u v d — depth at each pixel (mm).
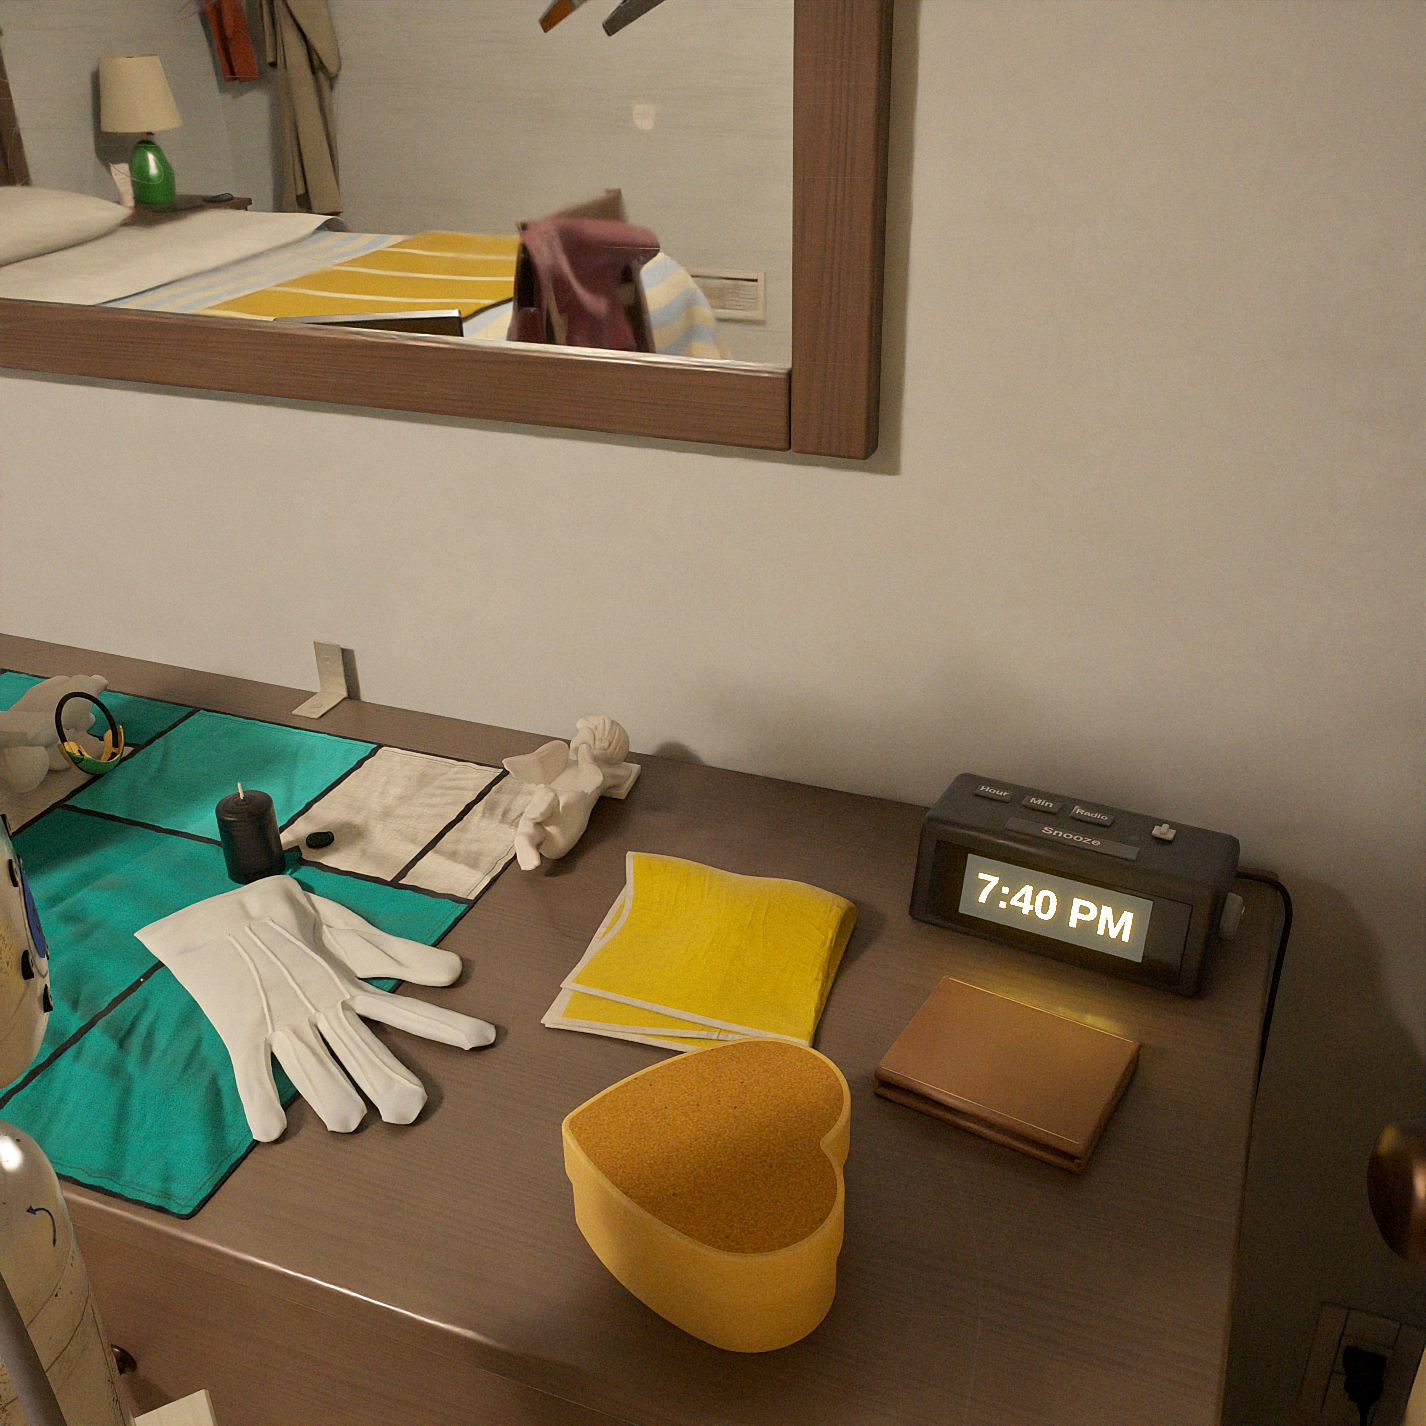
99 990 827
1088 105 764
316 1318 683
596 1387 603
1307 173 741
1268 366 789
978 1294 635
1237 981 817
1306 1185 1023
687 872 866
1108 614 887
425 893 905
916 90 793
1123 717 914
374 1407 700
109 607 1211
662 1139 639
